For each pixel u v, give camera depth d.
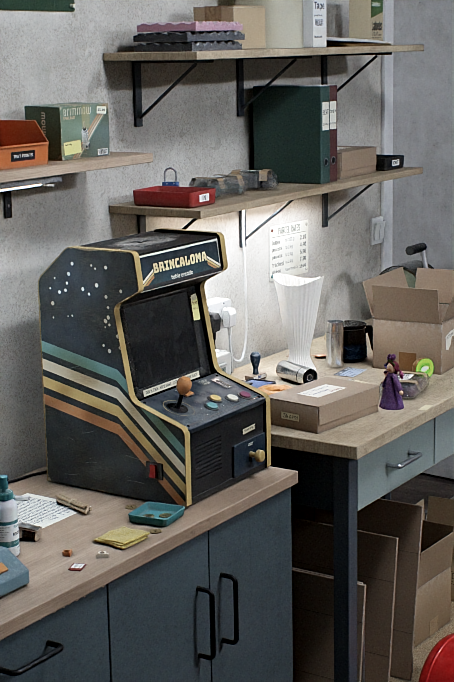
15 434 3.022
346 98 4.101
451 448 3.469
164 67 3.340
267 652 3.003
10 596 2.359
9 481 2.963
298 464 3.094
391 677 3.518
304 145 3.575
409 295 3.565
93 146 2.925
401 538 3.488
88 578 2.432
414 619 3.481
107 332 2.800
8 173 2.642
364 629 3.286
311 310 3.592
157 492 2.807
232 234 3.662
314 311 3.604
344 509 3.041
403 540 3.486
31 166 2.740
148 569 2.599
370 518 3.533
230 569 2.842
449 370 3.629
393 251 5.491
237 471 2.922
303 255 3.977
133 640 2.581
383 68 4.257
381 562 3.376
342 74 4.067
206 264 2.941
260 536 2.929
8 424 3.000
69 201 3.096
